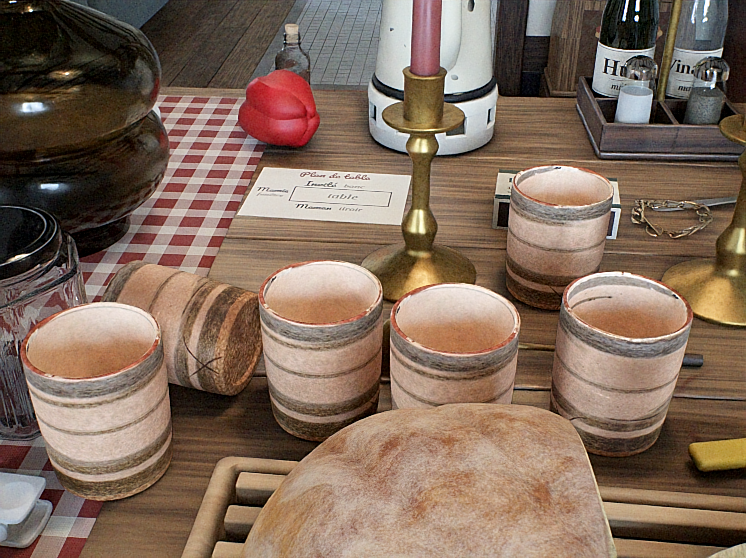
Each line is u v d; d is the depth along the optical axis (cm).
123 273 56.8
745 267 66.6
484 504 32.6
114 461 48.0
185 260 72.8
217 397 57.8
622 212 80.6
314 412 52.5
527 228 63.9
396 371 50.1
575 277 65.0
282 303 55.3
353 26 401.3
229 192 83.7
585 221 62.5
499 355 47.7
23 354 46.5
